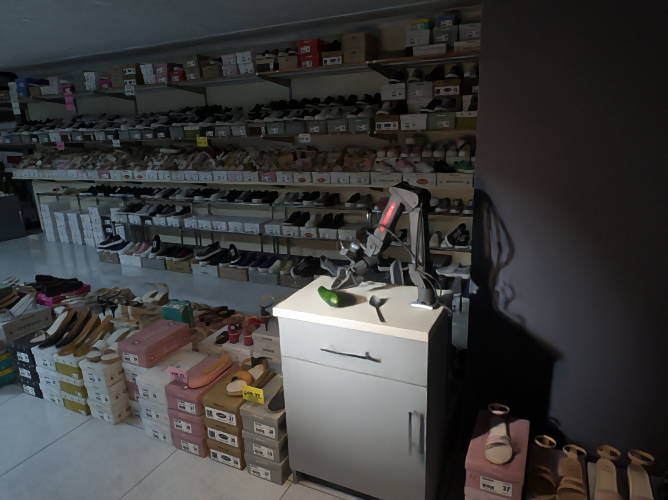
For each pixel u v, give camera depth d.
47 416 2.359
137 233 5.839
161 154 5.402
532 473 1.520
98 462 2.012
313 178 4.368
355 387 1.564
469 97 3.880
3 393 2.589
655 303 1.513
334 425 1.649
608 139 1.453
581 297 1.609
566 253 1.593
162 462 1.999
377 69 4.157
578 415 1.720
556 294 1.643
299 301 1.656
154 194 5.369
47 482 1.906
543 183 1.568
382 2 3.752
